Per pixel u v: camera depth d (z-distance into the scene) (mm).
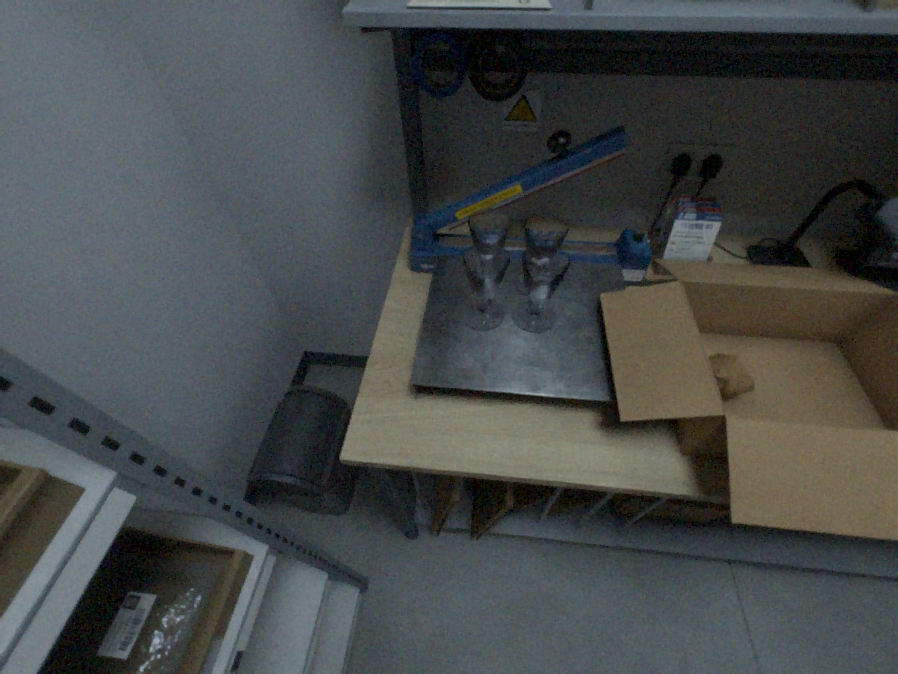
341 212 1215
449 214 907
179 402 1122
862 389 799
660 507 1227
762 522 567
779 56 769
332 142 1040
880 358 769
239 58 905
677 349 692
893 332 749
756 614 1307
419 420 776
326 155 1071
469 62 833
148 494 1039
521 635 1284
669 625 1293
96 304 863
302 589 964
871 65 765
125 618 577
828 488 571
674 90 863
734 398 791
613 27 527
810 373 824
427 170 1074
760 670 1221
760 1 540
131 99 908
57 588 331
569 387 728
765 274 832
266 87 949
